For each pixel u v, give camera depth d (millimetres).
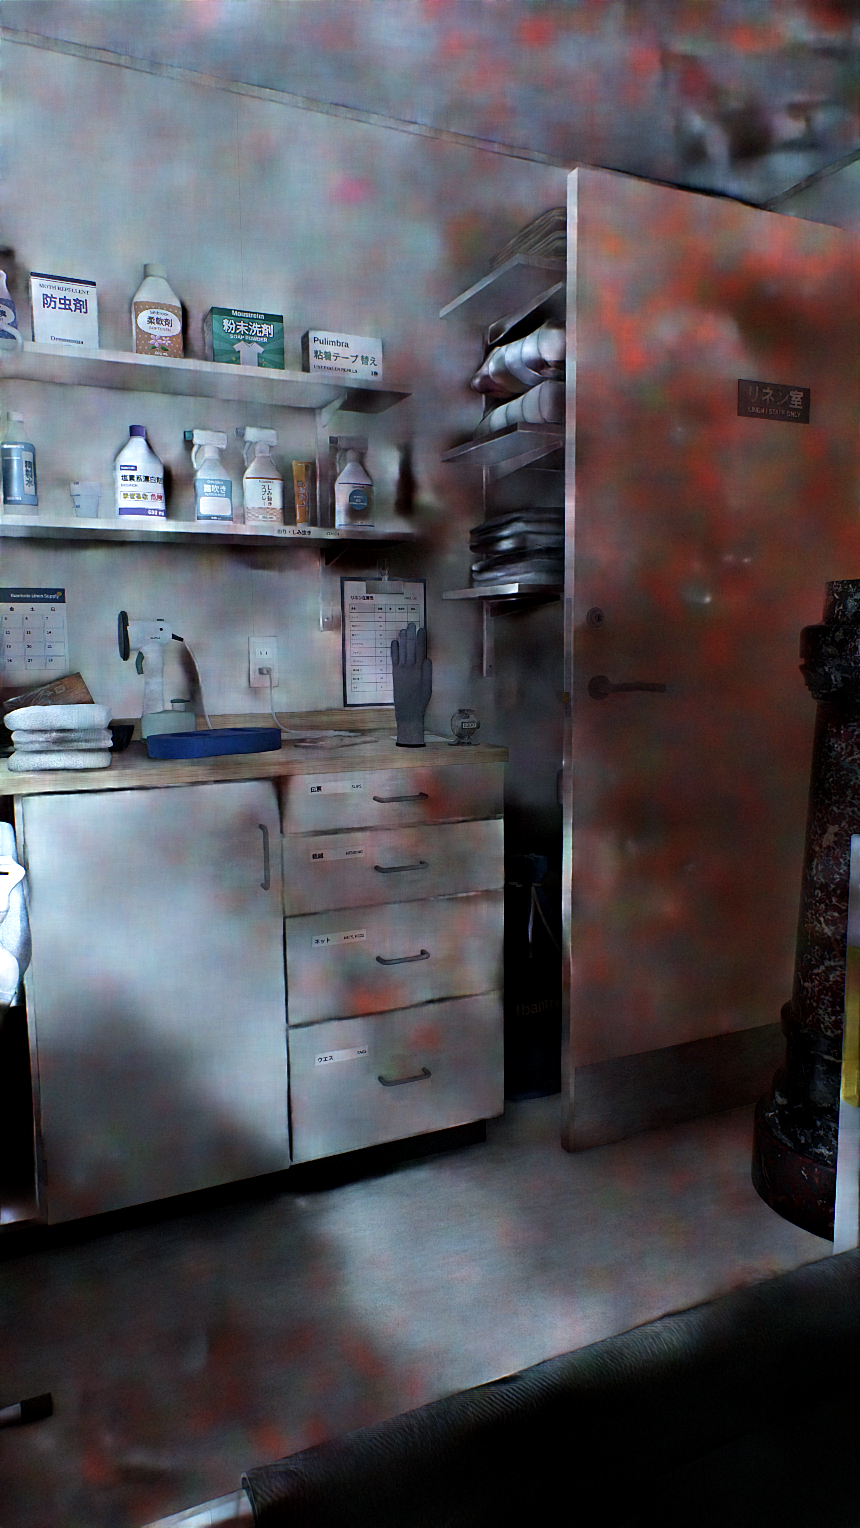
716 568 2098
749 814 2212
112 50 2048
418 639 1982
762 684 2187
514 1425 310
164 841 1733
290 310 2275
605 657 2002
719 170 2591
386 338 2380
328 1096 1923
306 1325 1591
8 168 2003
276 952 1844
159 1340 1559
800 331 2124
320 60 2089
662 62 2105
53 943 1672
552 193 2525
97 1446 1354
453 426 2479
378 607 2426
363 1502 287
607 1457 324
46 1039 1684
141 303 1991
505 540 2291
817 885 1853
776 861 2262
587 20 1960
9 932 880
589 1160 2090
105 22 1956
